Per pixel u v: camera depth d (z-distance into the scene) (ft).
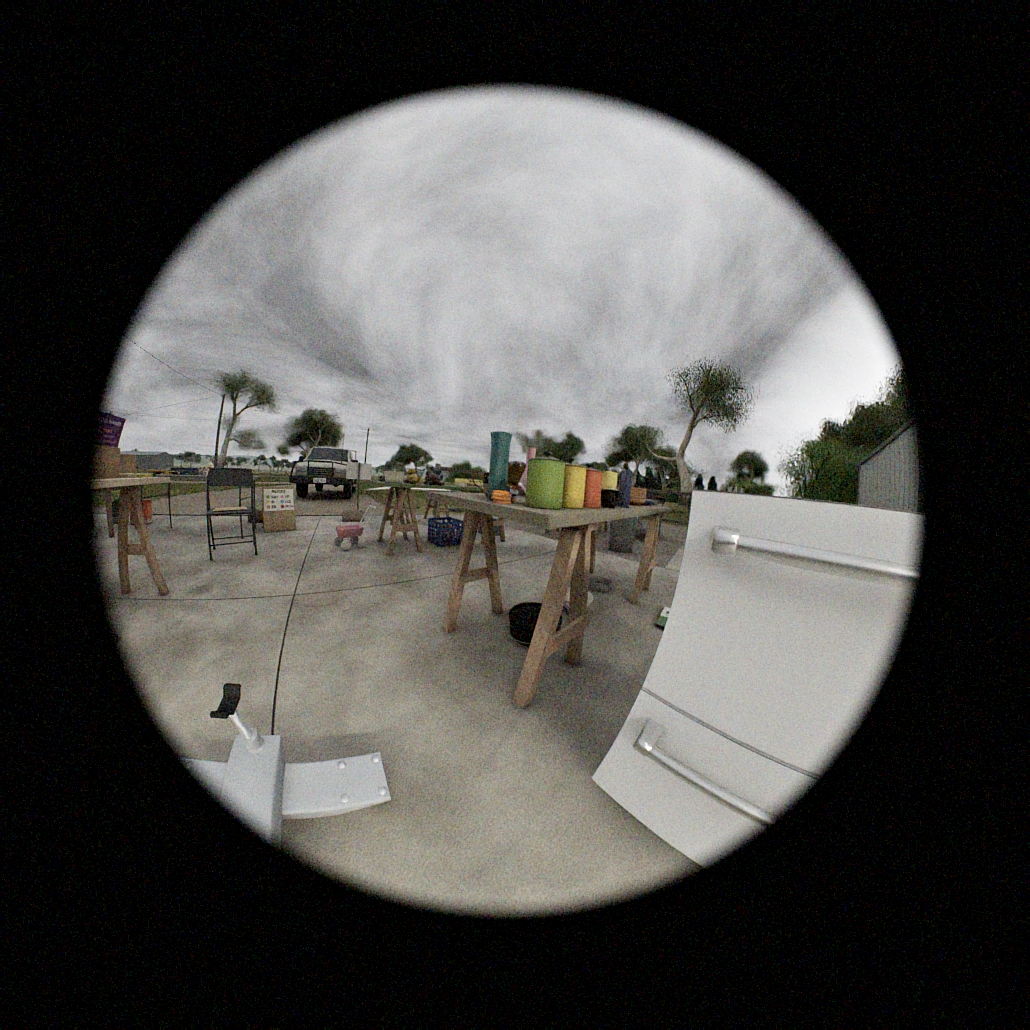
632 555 9.266
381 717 1.700
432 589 5.126
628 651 3.152
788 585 0.498
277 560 4.779
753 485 21.544
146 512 3.180
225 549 4.294
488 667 2.826
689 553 0.896
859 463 6.424
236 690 0.647
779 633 0.487
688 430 53.227
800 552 0.401
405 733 1.583
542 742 1.655
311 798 0.491
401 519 9.025
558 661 3.014
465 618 4.081
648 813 0.598
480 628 3.803
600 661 2.969
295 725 1.194
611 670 2.745
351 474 11.369
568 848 0.574
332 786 0.644
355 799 0.620
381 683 2.186
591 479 2.539
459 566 3.677
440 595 4.885
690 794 0.485
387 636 3.153
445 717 1.894
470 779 1.206
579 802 0.971
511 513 1.934
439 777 1.181
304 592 3.739
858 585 0.251
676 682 0.822
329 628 2.938
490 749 1.555
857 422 14.500
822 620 0.348
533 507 2.040
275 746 0.657
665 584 5.965
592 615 4.411
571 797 1.028
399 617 3.763
